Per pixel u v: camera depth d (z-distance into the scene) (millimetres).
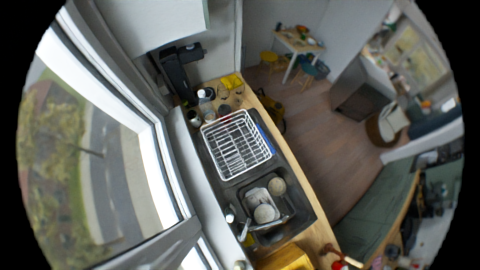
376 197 1220
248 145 796
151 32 307
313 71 1760
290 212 760
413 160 1047
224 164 774
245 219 670
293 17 1548
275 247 618
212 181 731
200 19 353
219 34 662
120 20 209
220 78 992
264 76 2235
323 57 2177
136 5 201
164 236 236
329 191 1607
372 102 1443
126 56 316
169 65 531
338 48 1760
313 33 2003
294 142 1829
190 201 507
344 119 2031
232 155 791
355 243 835
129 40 283
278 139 837
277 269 458
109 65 237
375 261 525
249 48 1906
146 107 451
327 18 1561
